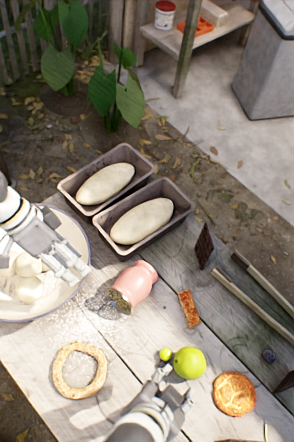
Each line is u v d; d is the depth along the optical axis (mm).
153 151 2297
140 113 2026
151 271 876
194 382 823
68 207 1025
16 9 2132
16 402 1518
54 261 687
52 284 892
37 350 825
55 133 2295
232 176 2254
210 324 894
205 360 850
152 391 579
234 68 2808
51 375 802
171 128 2414
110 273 936
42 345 832
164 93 2581
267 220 2111
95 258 954
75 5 1926
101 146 2260
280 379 843
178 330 879
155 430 506
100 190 986
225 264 981
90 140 2284
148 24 2450
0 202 599
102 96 1958
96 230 997
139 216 947
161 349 853
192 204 981
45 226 645
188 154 2312
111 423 766
